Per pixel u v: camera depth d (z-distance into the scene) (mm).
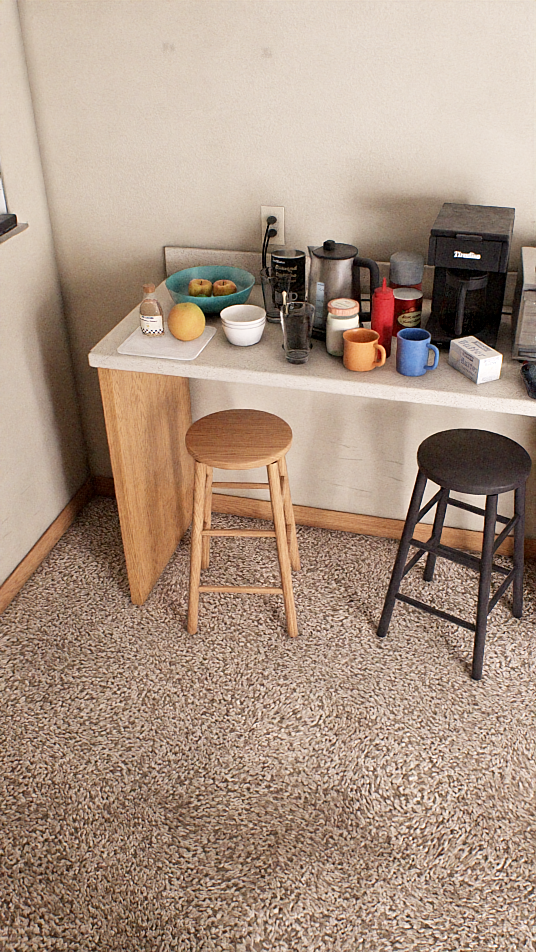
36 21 2333
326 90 2231
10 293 2506
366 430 2776
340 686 2408
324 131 2291
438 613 2410
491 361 1978
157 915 1848
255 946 1786
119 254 2668
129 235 2622
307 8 2132
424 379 2024
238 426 2420
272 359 2133
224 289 2387
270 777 2152
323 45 2171
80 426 3076
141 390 2465
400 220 2369
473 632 2579
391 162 2288
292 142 2331
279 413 2832
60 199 2617
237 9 2178
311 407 2786
